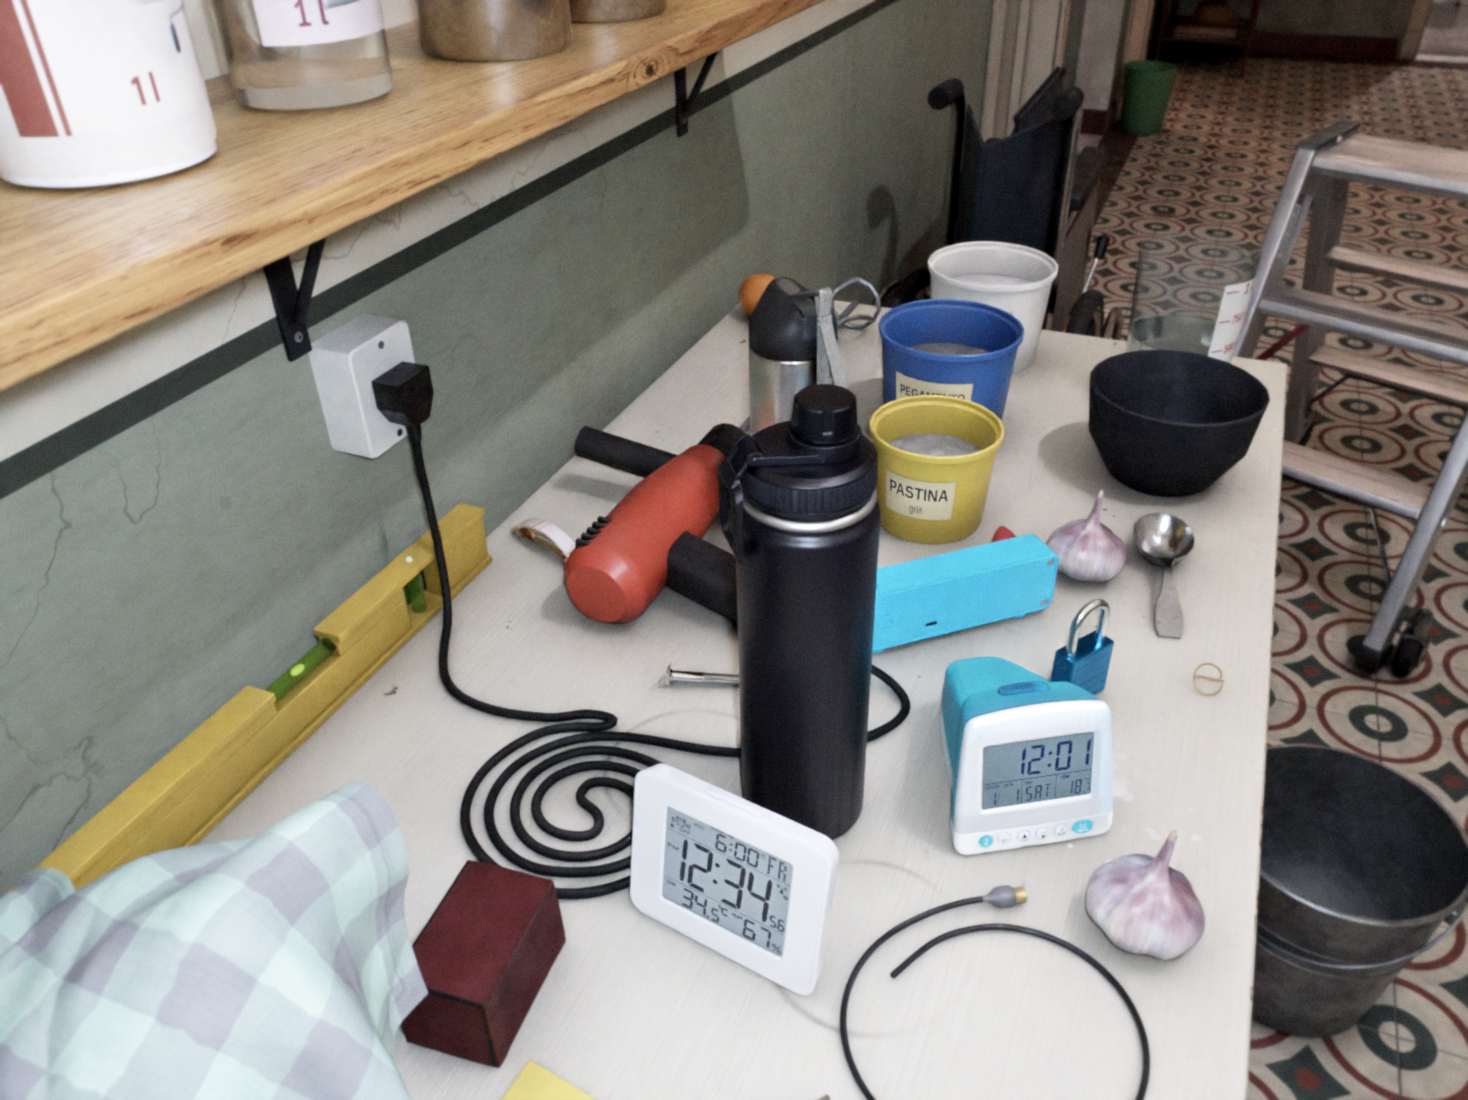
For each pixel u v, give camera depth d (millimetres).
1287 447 2014
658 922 614
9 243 403
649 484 865
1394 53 5984
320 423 768
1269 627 816
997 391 1009
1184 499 960
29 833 622
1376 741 1811
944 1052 549
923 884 632
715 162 1268
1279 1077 1350
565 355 1050
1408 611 1897
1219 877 633
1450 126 4868
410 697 769
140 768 685
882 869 641
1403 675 1925
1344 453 2571
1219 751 714
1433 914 1216
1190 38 5685
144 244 400
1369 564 2213
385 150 497
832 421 526
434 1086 539
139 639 664
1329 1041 1387
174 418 655
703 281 1304
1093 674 743
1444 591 2136
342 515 808
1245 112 5129
